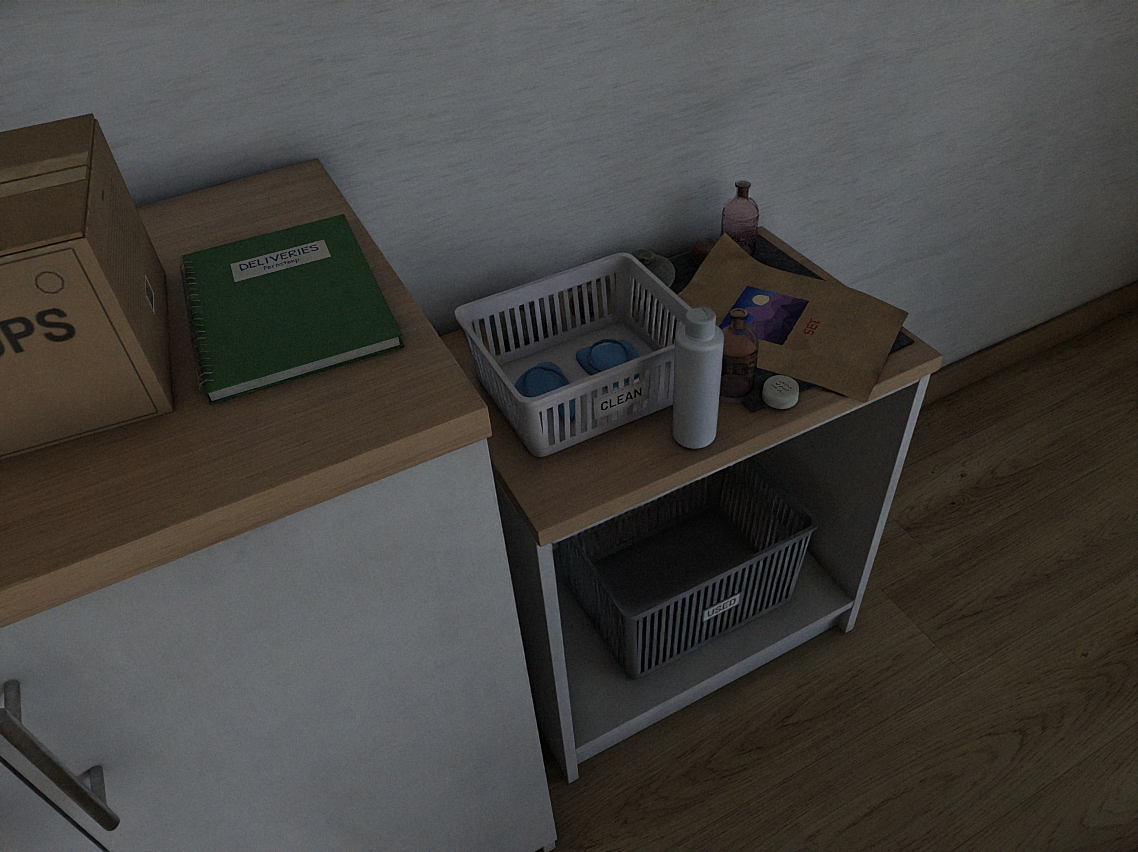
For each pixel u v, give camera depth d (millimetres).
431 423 587
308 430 589
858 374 1016
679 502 1501
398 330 648
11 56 739
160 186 864
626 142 1101
